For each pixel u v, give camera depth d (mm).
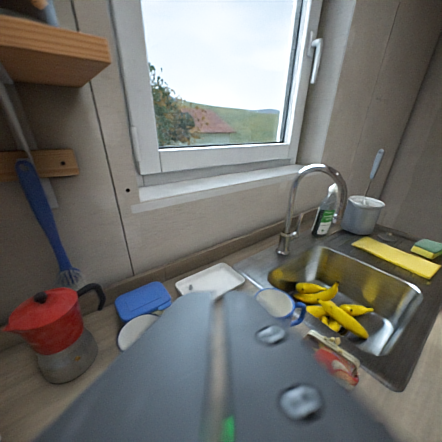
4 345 411
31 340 312
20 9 191
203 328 70
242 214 739
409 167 1487
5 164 326
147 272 560
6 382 364
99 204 446
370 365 399
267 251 752
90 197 431
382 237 864
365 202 872
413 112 1397
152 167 586
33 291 430
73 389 356
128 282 528
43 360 346
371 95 990
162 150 589
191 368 55
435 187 1410
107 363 395
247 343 63
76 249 451
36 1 200
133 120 515
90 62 202
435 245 760
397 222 1628
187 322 73
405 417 331
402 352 424
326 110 855
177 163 627
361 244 804
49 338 319
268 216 839
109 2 430
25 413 326
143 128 536
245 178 736
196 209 607
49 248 419
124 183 461
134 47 465
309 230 908
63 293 353
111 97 391
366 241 825
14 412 327
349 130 984
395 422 325
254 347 62
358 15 728
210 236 682
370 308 692
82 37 188
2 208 356
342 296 771
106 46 200
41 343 318
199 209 614
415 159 1451
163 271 584
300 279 798
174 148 639
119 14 430
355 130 1020
